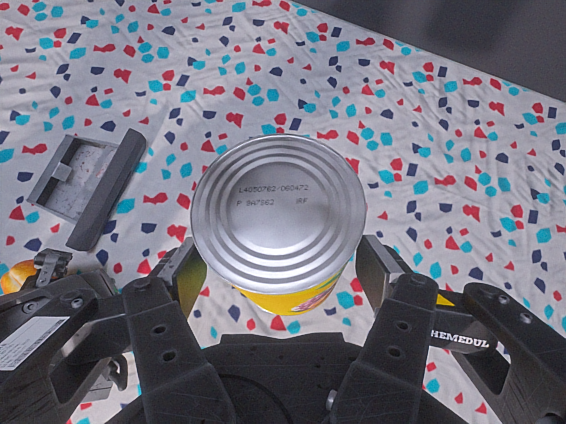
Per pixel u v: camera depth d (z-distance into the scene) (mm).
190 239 126
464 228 435
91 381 84
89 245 382
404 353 58
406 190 445
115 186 395
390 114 476
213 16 504
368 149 458
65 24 484
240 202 125
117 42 481
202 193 128
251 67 483
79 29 483
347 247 114
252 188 127
